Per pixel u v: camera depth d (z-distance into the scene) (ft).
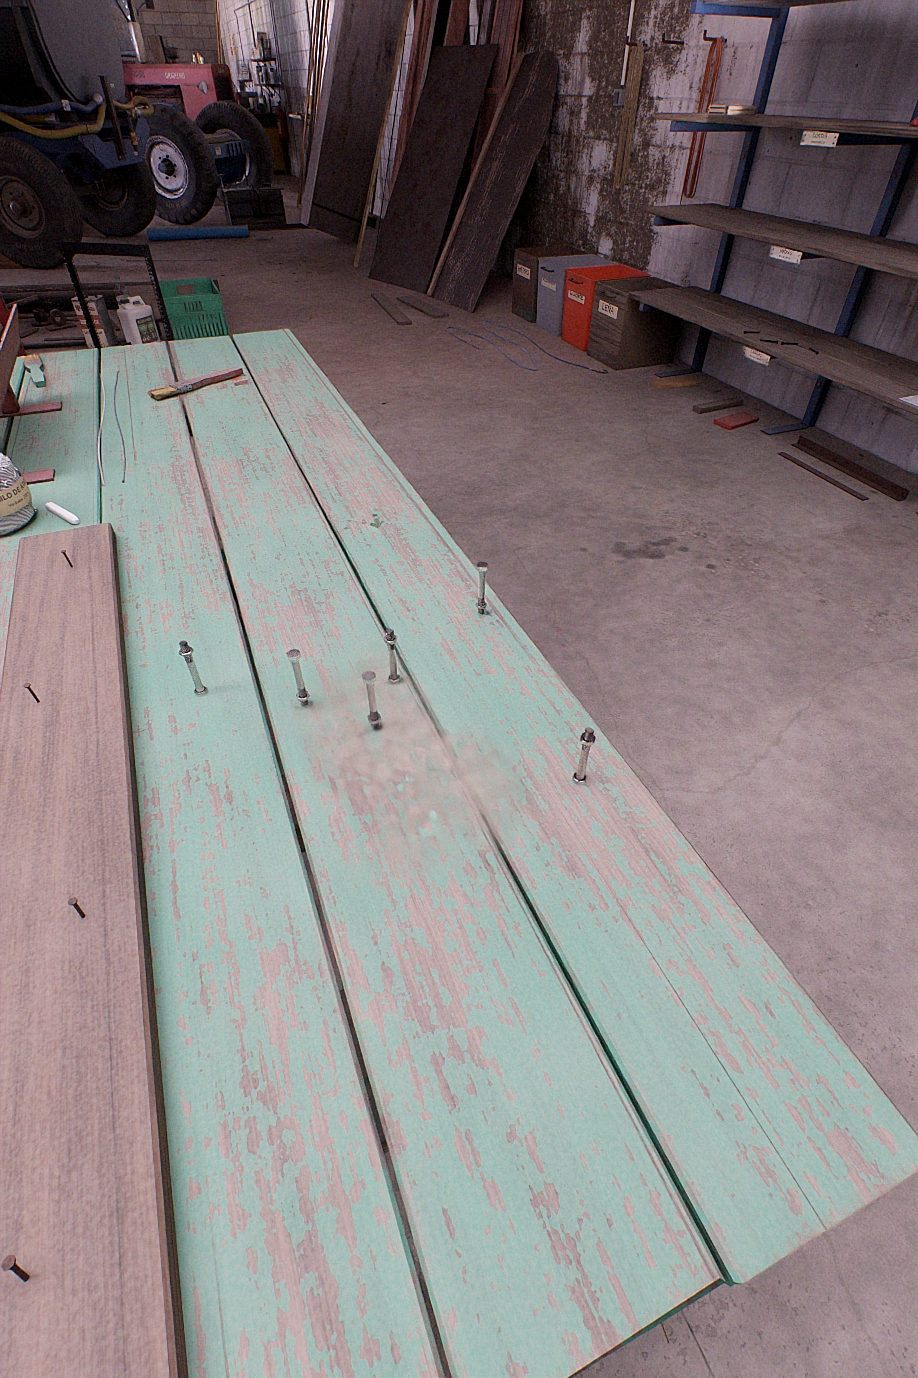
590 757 2.091
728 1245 1.212
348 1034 1.482
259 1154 1.310
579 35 13.375
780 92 9.735
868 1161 1.308
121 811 1.827
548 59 14.308
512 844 1.850
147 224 22.989
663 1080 1.414
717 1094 1.395
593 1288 1.167
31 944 1.544
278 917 1.683
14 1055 1.367
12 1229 1.159
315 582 2.808
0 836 1.763
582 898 1.729
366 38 18.852
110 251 10.822
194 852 1.823
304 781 2.011
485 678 2.364
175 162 23.880
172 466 3.639
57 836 1.765
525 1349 1.109
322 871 1.782
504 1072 1.423
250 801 1.953
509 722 2.203
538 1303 1.152
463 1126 1.349
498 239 15.208
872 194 8.912
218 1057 1.440
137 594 2.733
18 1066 1.352
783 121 8.142
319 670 2.389
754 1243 1.214
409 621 2.610
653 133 12.238
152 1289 1.103
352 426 4.079
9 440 3.889
